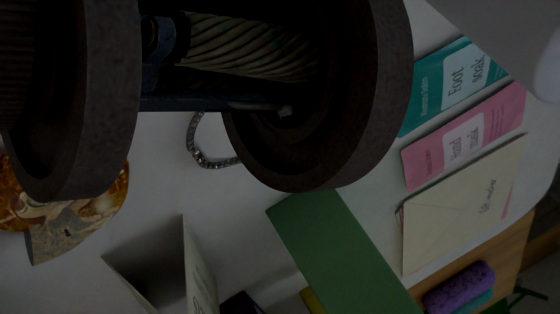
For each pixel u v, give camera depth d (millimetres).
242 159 186
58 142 125
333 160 154
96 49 105
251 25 142
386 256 554
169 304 423
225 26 135
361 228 366
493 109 419
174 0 221
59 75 119
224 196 355
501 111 427
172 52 133
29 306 344
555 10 180
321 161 163
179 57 131
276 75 151
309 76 156
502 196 569
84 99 106
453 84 367
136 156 293
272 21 172
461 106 410
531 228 3185
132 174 302
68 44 118
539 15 184
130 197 314
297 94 163
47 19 119
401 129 387
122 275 366
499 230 654
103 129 110
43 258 282
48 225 273
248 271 443
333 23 154
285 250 447
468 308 784
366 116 145
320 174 158
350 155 149
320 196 383
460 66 356
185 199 339
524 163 542
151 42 126
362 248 359
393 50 144
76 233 281
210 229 375
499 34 200
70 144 113
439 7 228
